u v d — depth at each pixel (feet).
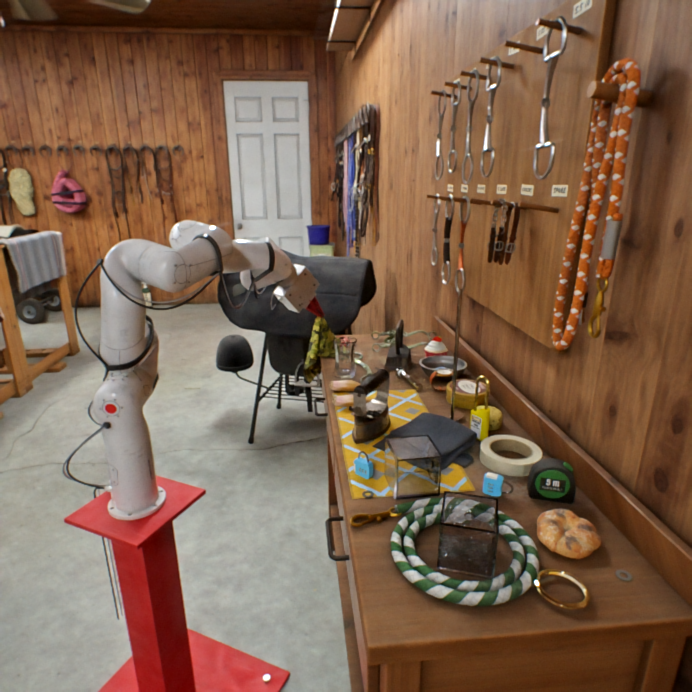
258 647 5.195
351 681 4.071
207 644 5.187
